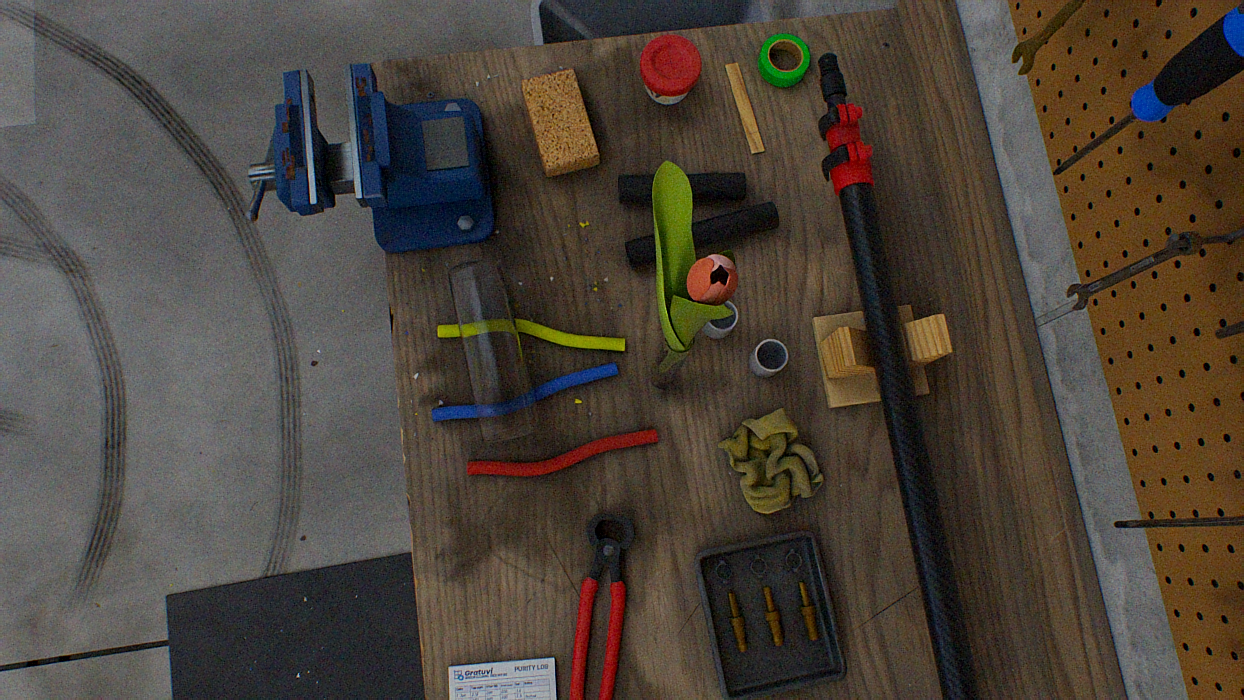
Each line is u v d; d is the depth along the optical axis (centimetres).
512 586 86.8
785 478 88.5
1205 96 56.8
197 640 167.8
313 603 170.3
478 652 85.3
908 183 97.9
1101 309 70.6
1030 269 84.6
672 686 85.6
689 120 98.2
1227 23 46.4
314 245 185.8
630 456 90.0
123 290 181.8
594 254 94.4
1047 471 82.8
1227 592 60.8
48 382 177.1
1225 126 55.5
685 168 97.0
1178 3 58.0
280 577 171.0
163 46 193.5
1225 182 56.1
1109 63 65.7
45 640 167.0
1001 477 91.6
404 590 171.7
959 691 79.5
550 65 98.7
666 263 66.6
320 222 186.9
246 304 182.5
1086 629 79.7
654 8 148.4
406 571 172.4
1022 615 88.7
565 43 99.4
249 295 182.9
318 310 182.9
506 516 88.2
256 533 173.0
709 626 84.8
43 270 181.8
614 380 91.6
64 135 188.1
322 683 167.4
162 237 184.5
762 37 100.8
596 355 92.1
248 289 183.2
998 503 91.0
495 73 98.2
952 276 95.9
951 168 93.9
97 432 175.5
